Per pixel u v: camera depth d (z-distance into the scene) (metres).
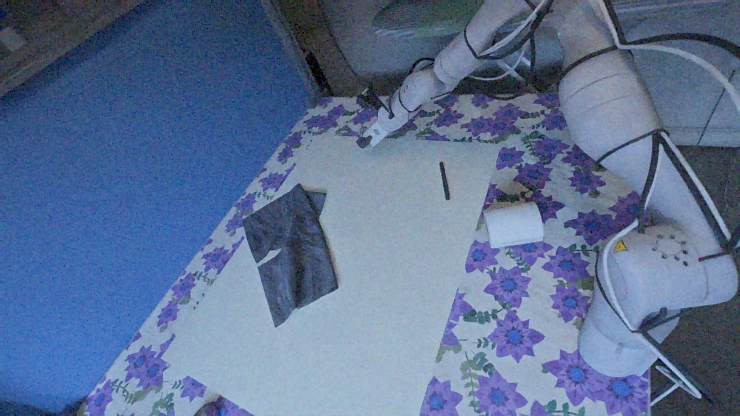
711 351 1.140
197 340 0.880
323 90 1.962
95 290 0.860
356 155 1.147
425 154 1.048
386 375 0.687
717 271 0.346
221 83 1.082
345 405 0.676
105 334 0.894
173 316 0.956
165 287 1.016
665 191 0.391
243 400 0.745
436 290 0.766
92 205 0.830
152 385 0.840
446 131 1.085
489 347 0.662
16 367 0.750
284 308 0.850
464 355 0.667
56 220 0.775
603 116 0.415
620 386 0.566
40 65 0.688
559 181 0.845
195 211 1.065
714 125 1.533
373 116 1.258
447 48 0.675
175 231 1.018
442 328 0.711
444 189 0.926
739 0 1.190
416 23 1.322
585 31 0.478
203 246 1.100
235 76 1.122
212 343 0.861
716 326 1.177
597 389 0.573
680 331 1.198
